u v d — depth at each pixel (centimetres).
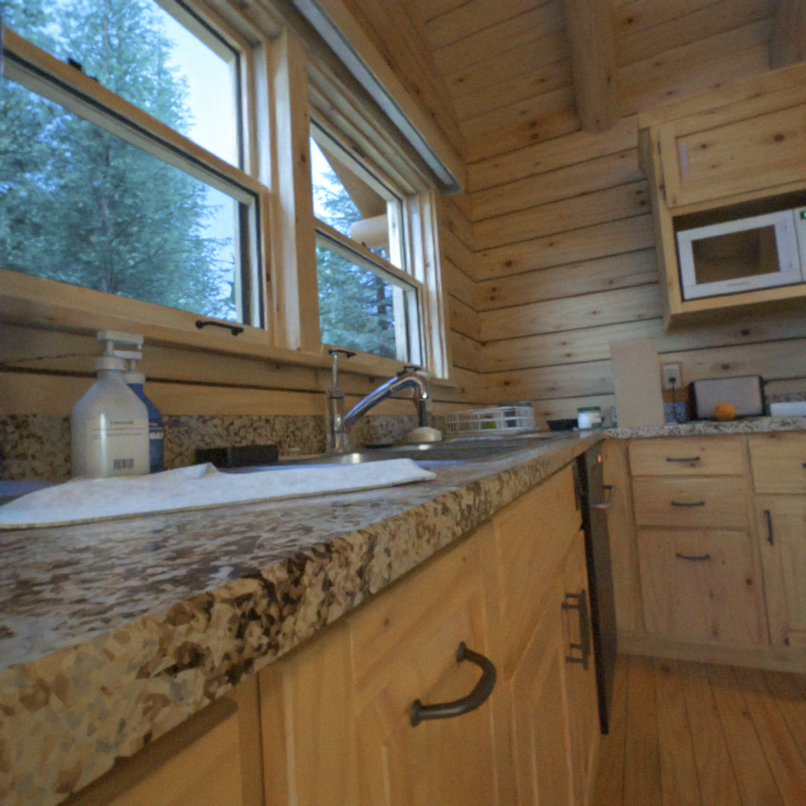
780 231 179.9
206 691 13.8
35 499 36.4
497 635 51.2
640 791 121.4
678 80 237.2
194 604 14.1
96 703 11.1
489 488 41.2
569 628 94.0
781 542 166.9
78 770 10.6
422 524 28.3
